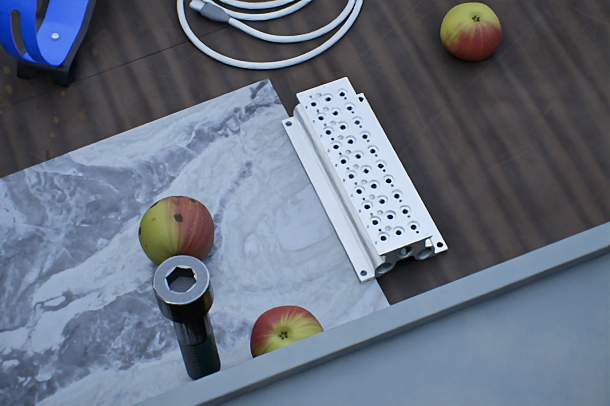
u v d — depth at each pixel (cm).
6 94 122.2
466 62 122.2
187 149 117.9
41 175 117.0
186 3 127.4
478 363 62.6
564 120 118.2
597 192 114.0
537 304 64.1
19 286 111.0
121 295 110.1
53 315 109.4
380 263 108.6
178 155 117.6
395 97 120.3
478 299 63.9
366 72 122.0
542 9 125.3
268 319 102.7
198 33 125.3
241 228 113.2
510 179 115.1
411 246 108.3
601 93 119.7
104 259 112.1
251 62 123.2
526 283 64.6
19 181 116.7
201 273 95.1
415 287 109.7
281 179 115.8
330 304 108.9
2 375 106.6
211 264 111.4
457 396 61.7
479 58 120.2
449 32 119.6
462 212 113.4
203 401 61.2
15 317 109.4
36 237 113.5
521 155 116.4
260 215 113.9
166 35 125.3
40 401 105.2
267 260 111.4
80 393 105.5
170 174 116.5
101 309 109.5
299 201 114.5
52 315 109.4
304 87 121.4
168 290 94.5
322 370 62.7
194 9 126.1
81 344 107.8
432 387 62.0
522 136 117.5
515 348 62.9
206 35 125.1
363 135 114.4
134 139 118.7
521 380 62.0
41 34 123.5
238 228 113.2
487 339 63.2
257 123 119.2
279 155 117.2
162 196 115.3
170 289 96.1
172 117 119.9
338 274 110.4
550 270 64.5
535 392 61.7
